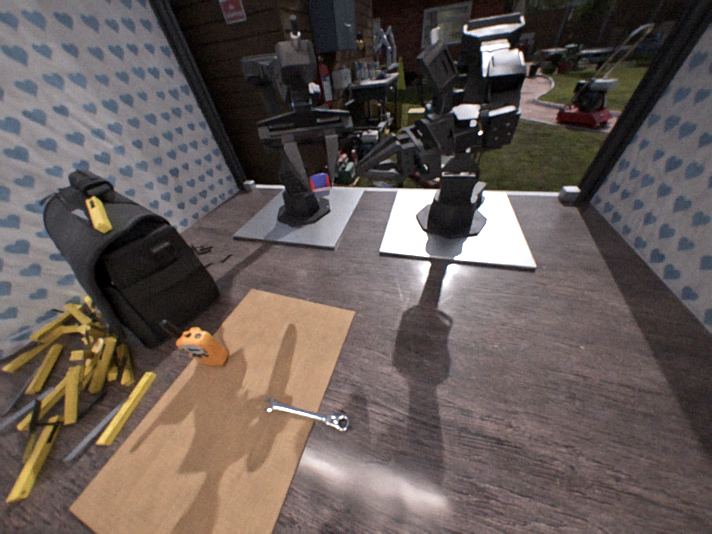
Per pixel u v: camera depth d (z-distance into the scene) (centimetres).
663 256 49.7
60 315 59.6
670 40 50.1
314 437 35.3
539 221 69.1
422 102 202.9
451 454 32.1
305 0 206.3
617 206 63.0
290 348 46.3
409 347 44.3
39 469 35.8
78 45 57.3
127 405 40.5
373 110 435.4
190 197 89.1
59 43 54.4
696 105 46.8
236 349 47.4
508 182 232.1
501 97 30.7
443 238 66.1
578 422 33.3
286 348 46.4
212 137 95.1
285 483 31.4
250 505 30.2
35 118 52.3
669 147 51.2
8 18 47.7
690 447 30.2
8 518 32.1
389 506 29.1
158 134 76.2
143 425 38.7
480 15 768.3
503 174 246.6
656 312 44.2
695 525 25.6
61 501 32.8
